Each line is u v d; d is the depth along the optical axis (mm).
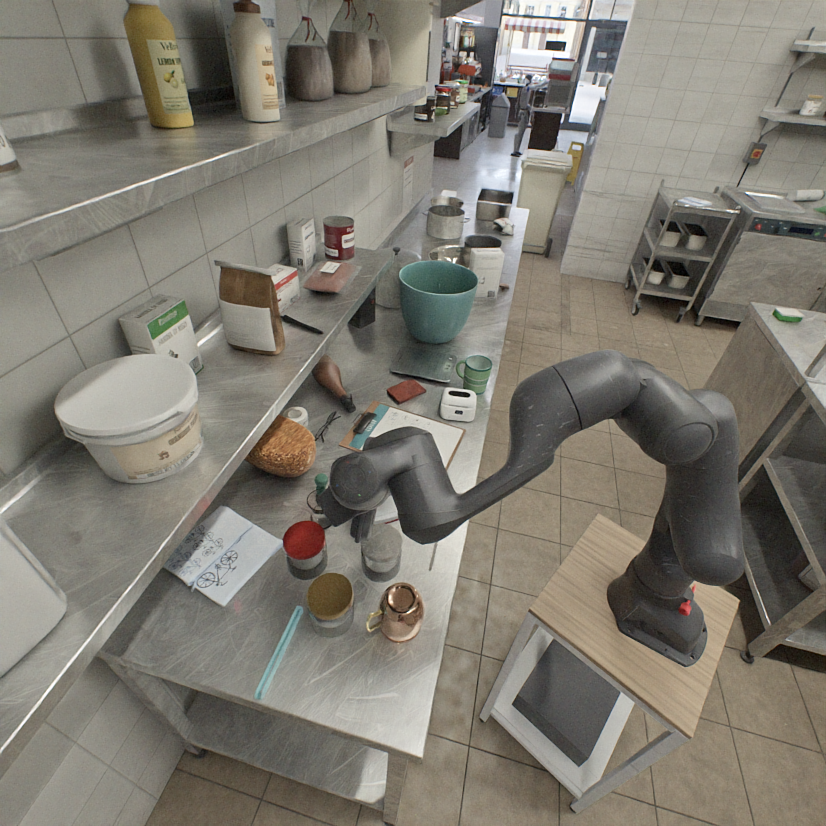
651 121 3723
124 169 550
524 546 2136
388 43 1570
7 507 707
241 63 788
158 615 916
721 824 1410
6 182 484
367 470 647
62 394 711
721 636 1049
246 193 1186
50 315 741
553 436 659
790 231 3294
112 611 599
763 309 2198
